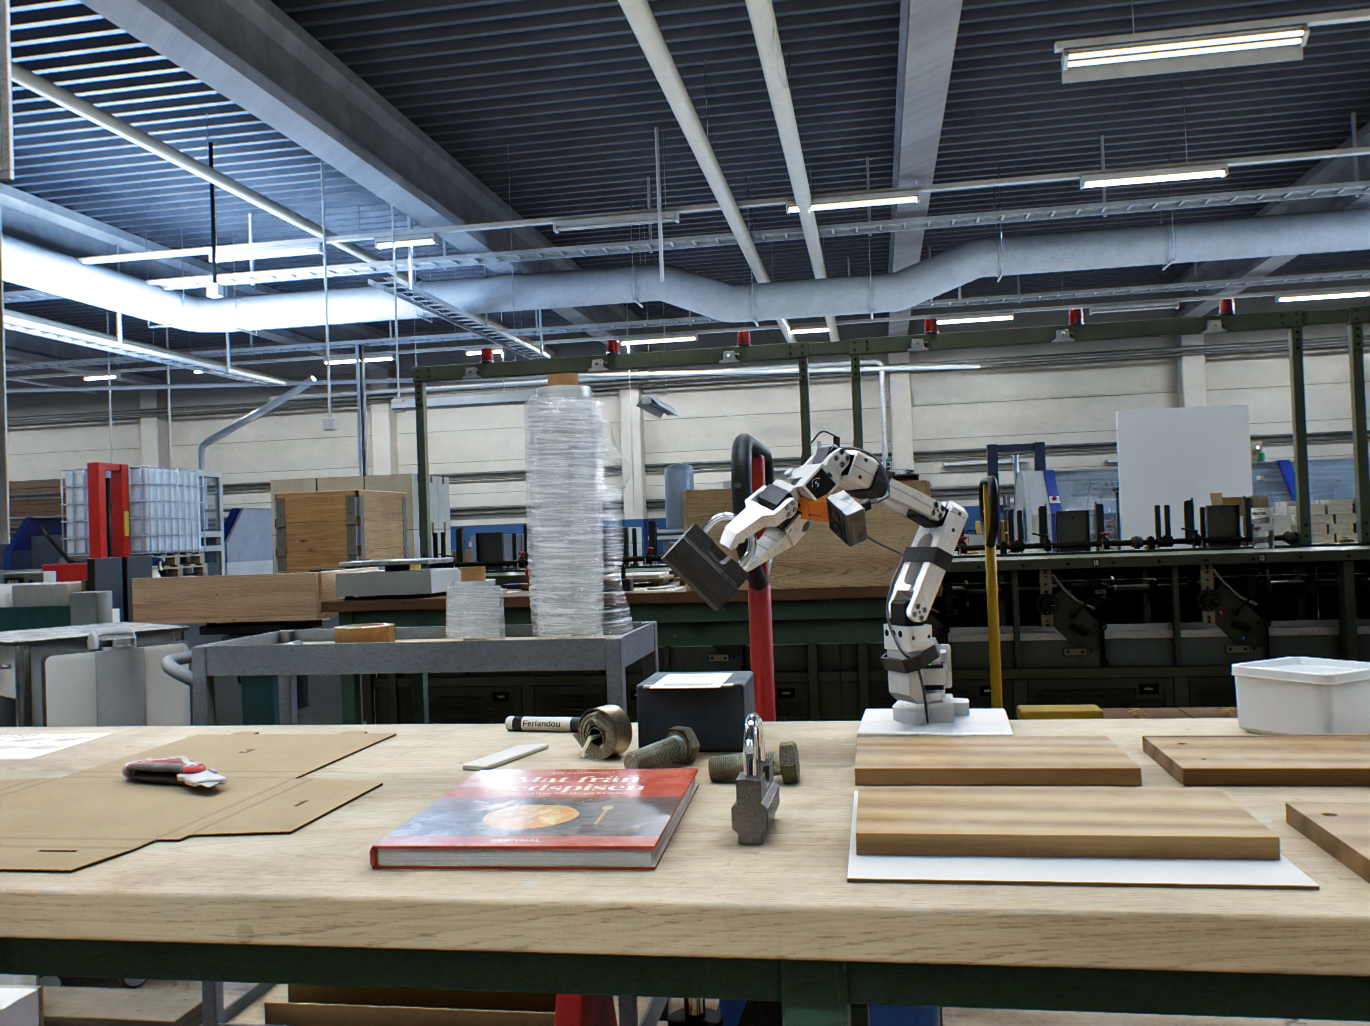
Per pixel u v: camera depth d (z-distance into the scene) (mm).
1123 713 3817
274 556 9052
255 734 1469
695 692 1258
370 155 9852
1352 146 12215
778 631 3434
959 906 727
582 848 836
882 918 730
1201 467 7845
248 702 3964
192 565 14823
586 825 893
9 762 1352
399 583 3602
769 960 787
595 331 18395
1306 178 13503
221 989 2090
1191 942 698
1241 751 1083
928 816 877
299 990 2177
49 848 941
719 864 837
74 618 3794
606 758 1244
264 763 1272
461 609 2067
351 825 992
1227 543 5315
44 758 1370
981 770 1053
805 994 778
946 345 5448
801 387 5569
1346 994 724
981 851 822
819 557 3336
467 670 1997
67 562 14132
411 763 1256
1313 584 5174
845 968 775
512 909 773
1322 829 818
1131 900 726
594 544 2074
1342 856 783
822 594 3328
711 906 750
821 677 5130
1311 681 1180
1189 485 7857
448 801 992
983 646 5073
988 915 719
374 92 9985
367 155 9792
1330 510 6912
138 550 14033
